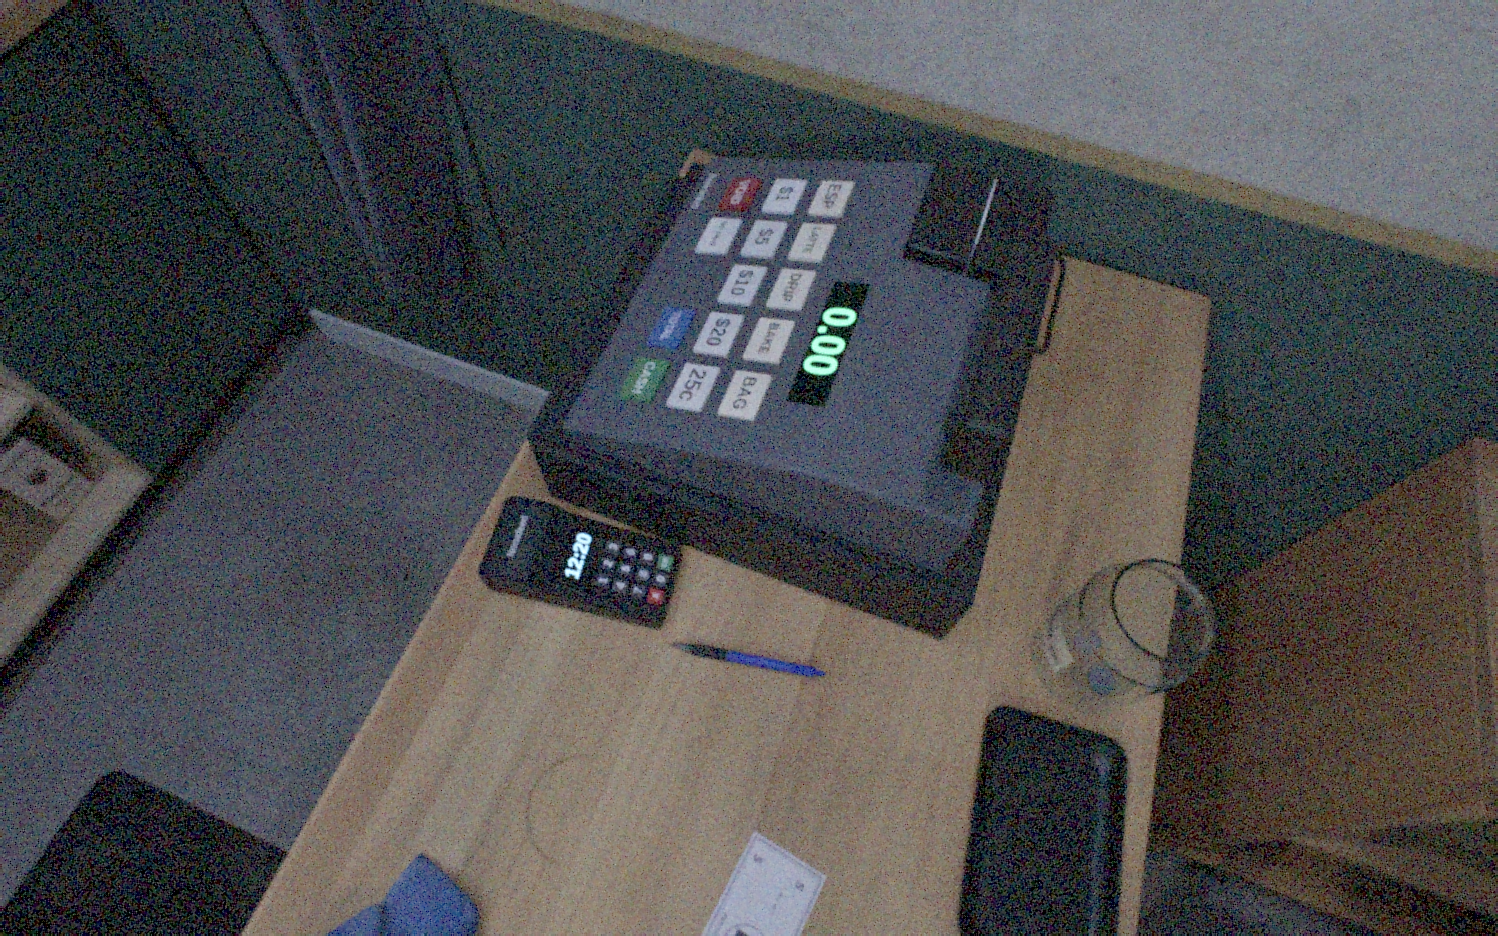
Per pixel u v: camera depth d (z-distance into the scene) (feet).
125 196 4.644
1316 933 4.695
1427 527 3.320
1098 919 2.069
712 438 2.085
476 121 3.847
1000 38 2.626
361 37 3.413
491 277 4.948
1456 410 3.185
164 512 5.786
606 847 2.143
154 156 4.732
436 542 5.723
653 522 2.462
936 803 2.212
